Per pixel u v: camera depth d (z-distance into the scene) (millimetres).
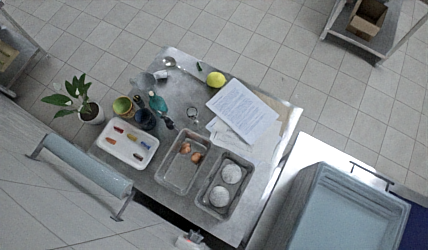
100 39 2409
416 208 1000
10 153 595
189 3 2547
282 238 795
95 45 2385
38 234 316
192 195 1040
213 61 2305
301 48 2347
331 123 2090
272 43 2368
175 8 2526
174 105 1180
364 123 2087
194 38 2395
